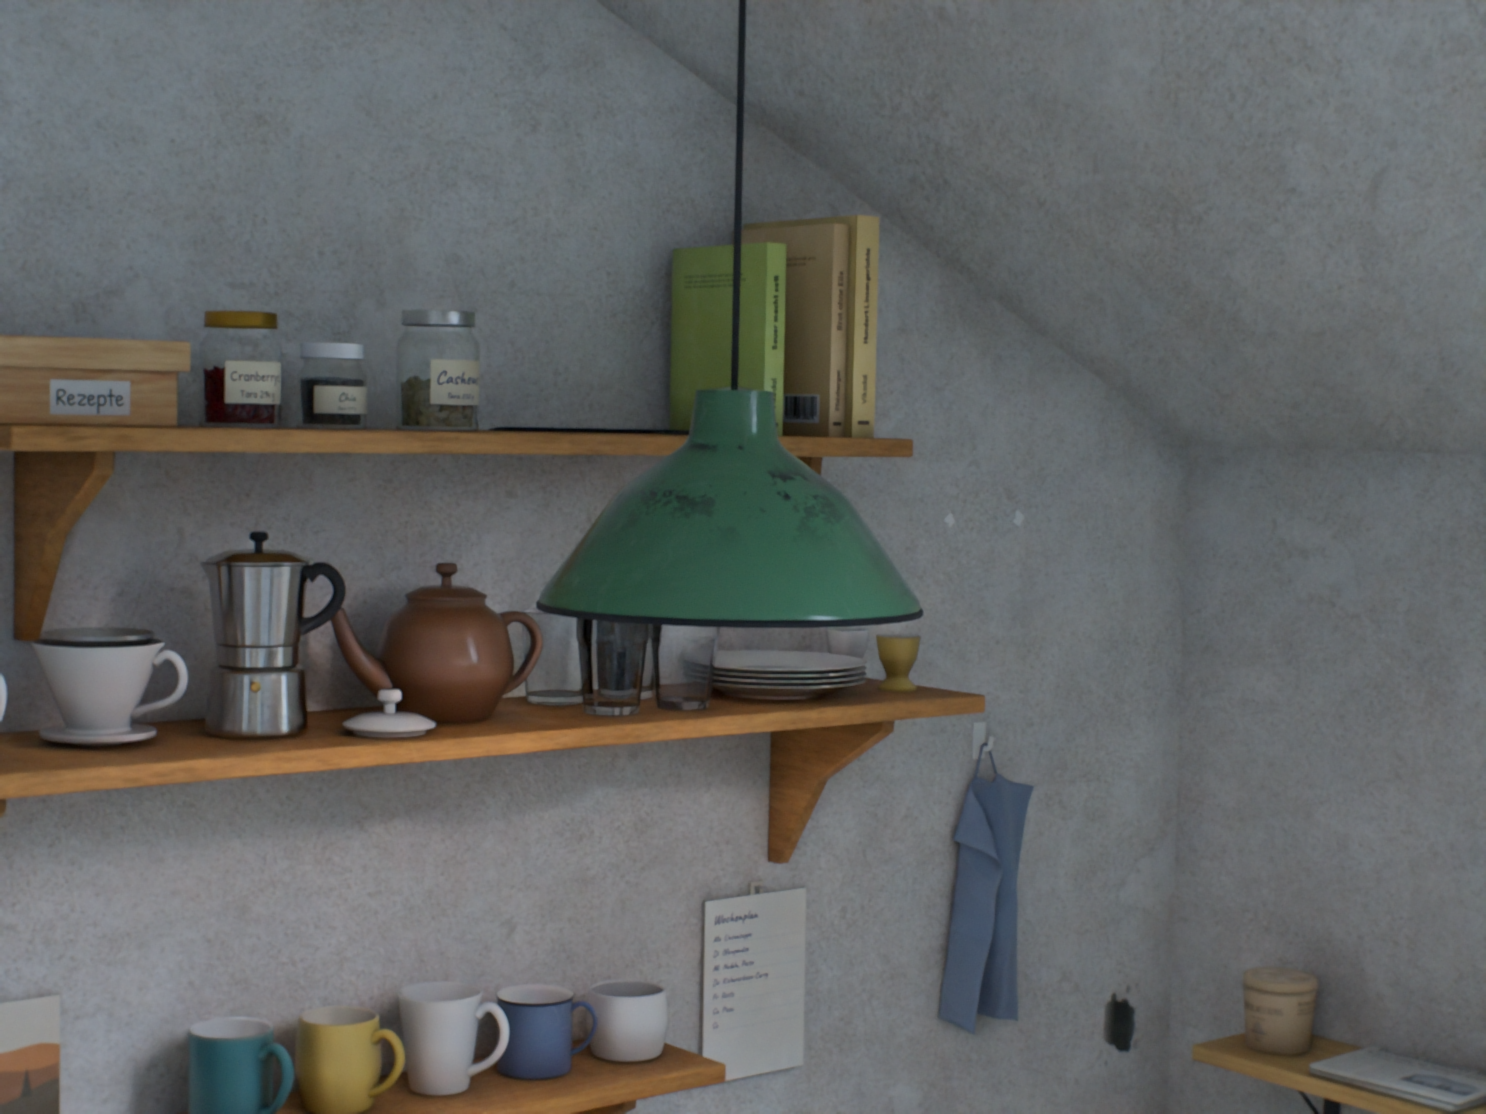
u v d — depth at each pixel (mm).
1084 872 3088
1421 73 2052
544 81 2488
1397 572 2919
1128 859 3141
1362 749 2964
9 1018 2166
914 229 2804
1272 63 2129
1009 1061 3019
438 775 2454
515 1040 2422
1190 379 2939
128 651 2052
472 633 2263
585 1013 2591
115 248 2198
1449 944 2872
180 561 2257
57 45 2152
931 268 2854
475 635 2264
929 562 2880
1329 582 2998
